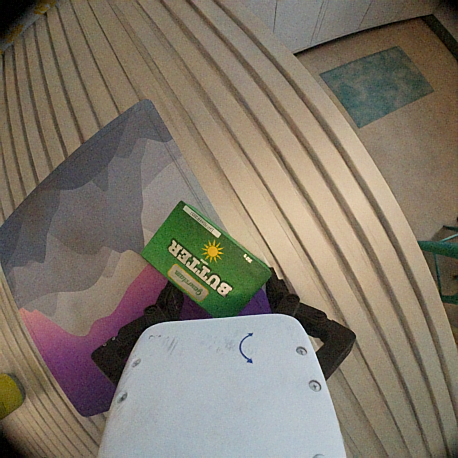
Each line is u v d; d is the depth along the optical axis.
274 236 0.193
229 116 0.196
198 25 0.200
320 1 0.672
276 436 0.052
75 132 0.207
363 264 0.188
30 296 0.209
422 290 0.183
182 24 0.207
